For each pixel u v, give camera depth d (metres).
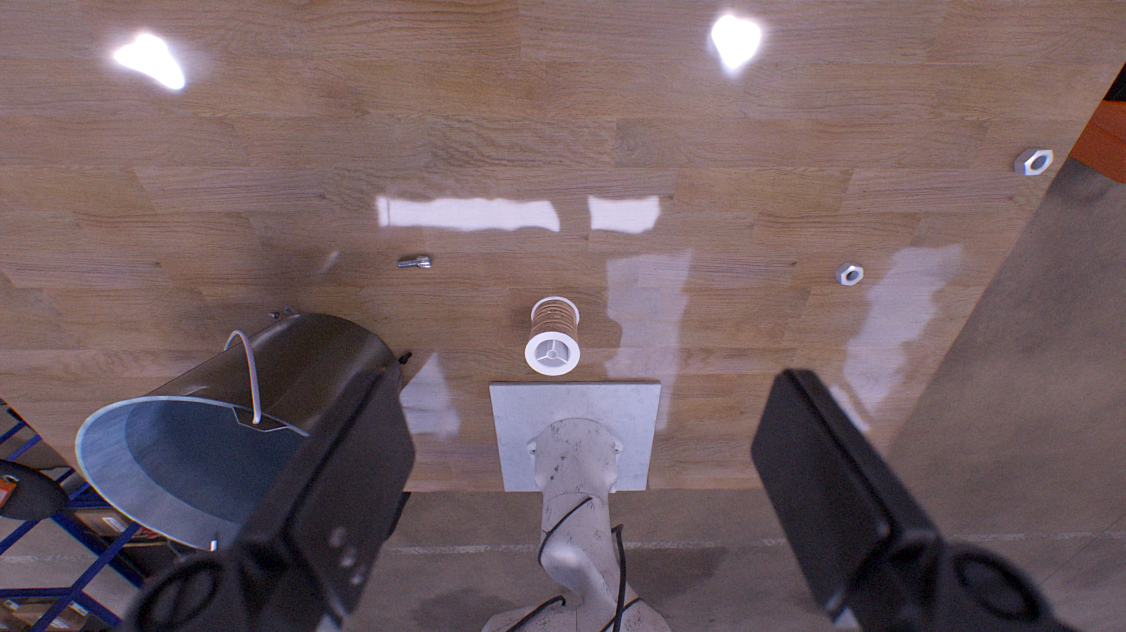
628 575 2.580
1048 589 2.758
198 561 0.058
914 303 0.632
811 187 0.533
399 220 0.550
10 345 0.652
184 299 0.611
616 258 0.584
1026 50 0.455
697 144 0.503
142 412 0.482
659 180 0.526
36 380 0.691
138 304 0.614
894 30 0.443
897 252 0.585
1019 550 2.479
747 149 0.507
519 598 2.726
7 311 0.618
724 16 0.435
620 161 0.513
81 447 0.437
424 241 0.566
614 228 0.560
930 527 0.059
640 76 0.463
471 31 0.439
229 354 0.505
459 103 0.476
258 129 0.488
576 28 0.439
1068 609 2.927
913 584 0.060
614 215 0.550
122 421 0.460
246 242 0.564
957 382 1.733
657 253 0.581
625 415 0.739
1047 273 1.457
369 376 0.087
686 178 0.525
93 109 0.474
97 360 0.670
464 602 2.747
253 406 0.421
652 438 0.773
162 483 0.532
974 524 2.320
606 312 0.633
